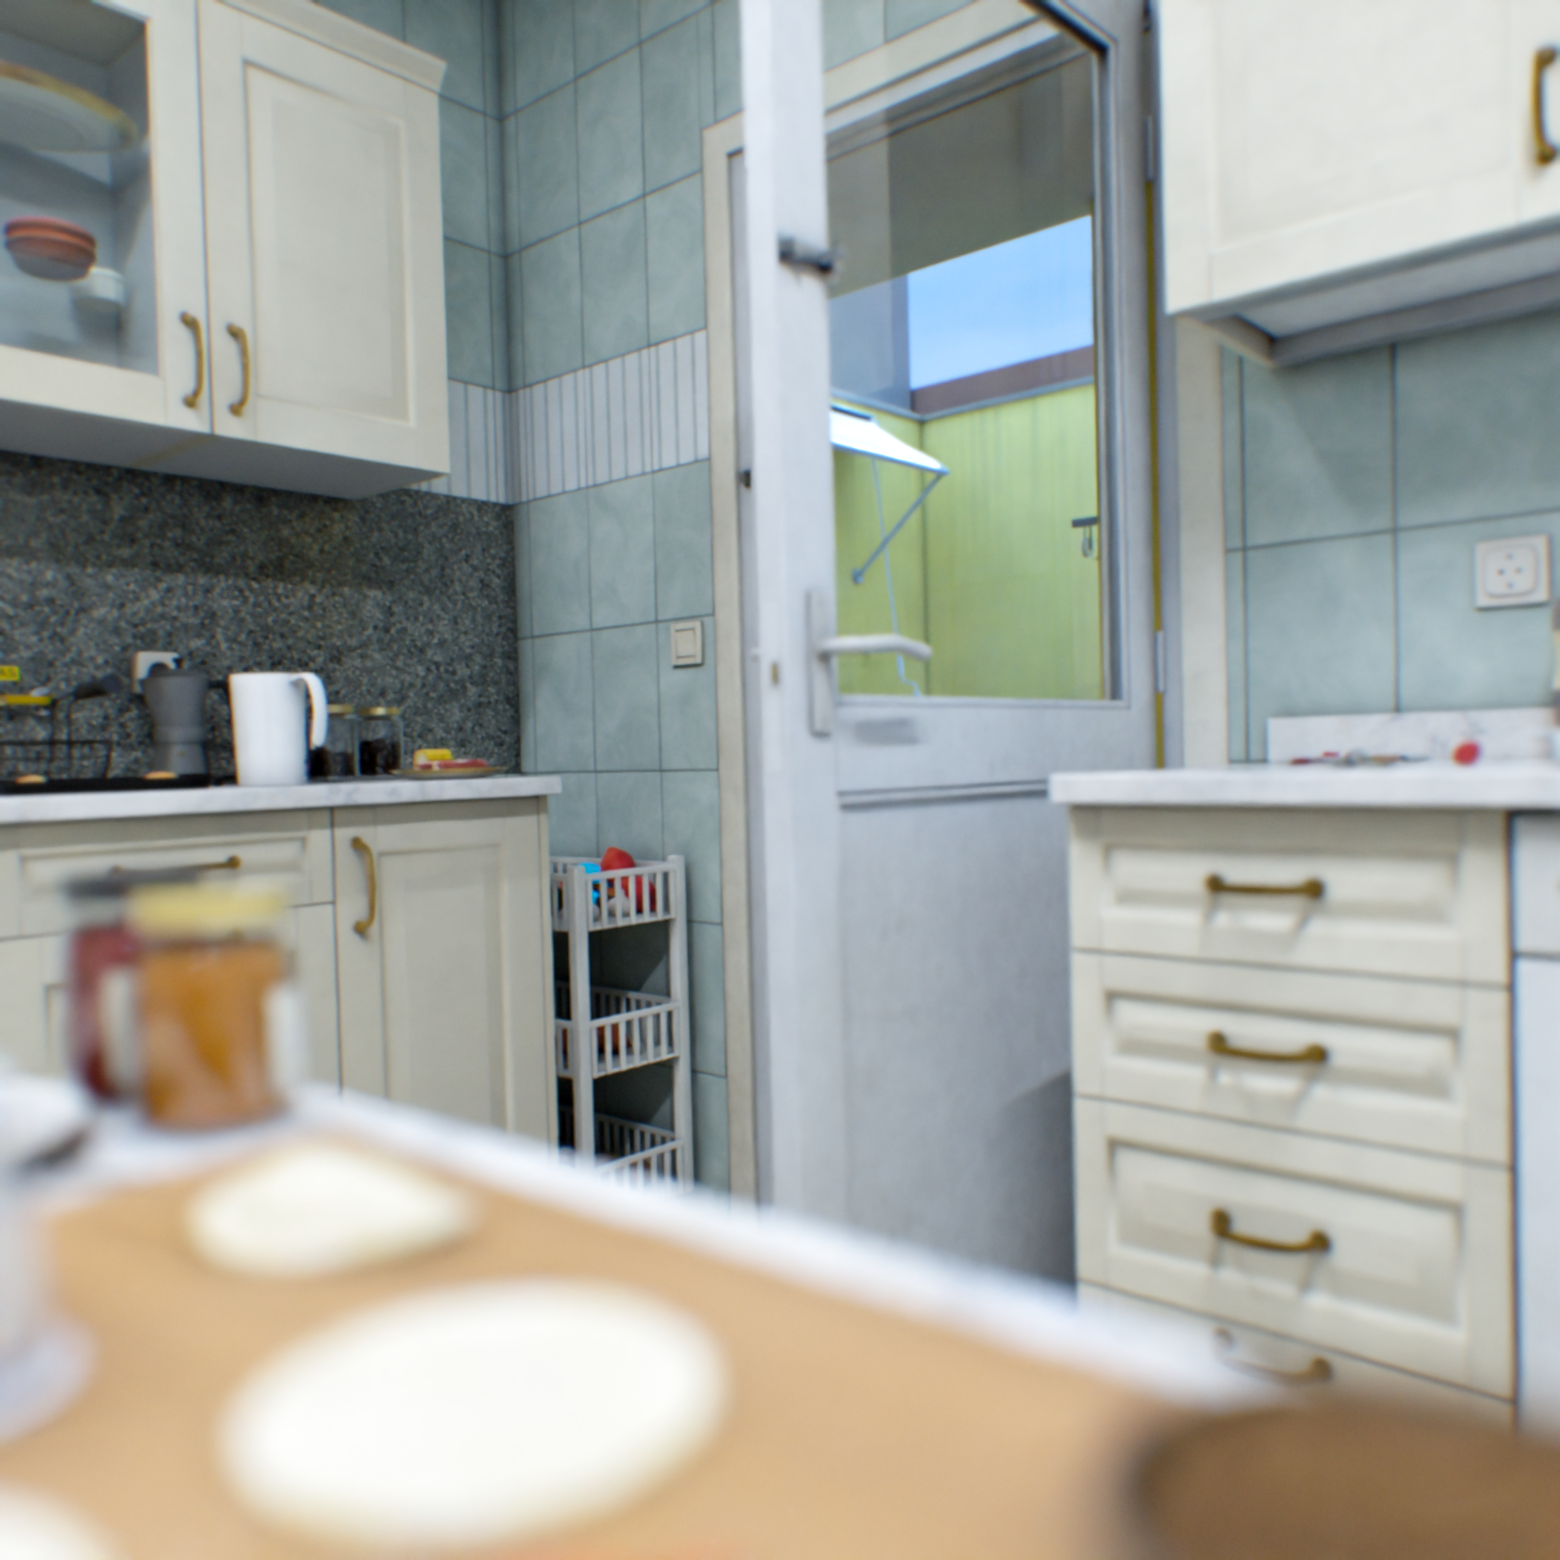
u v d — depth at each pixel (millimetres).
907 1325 323
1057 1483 252
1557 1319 1096
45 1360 304
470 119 2852
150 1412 290
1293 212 1468
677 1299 343
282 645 2523
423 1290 353
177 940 603
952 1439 270
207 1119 565
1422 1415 219
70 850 1689
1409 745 1689
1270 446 1815
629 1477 255
